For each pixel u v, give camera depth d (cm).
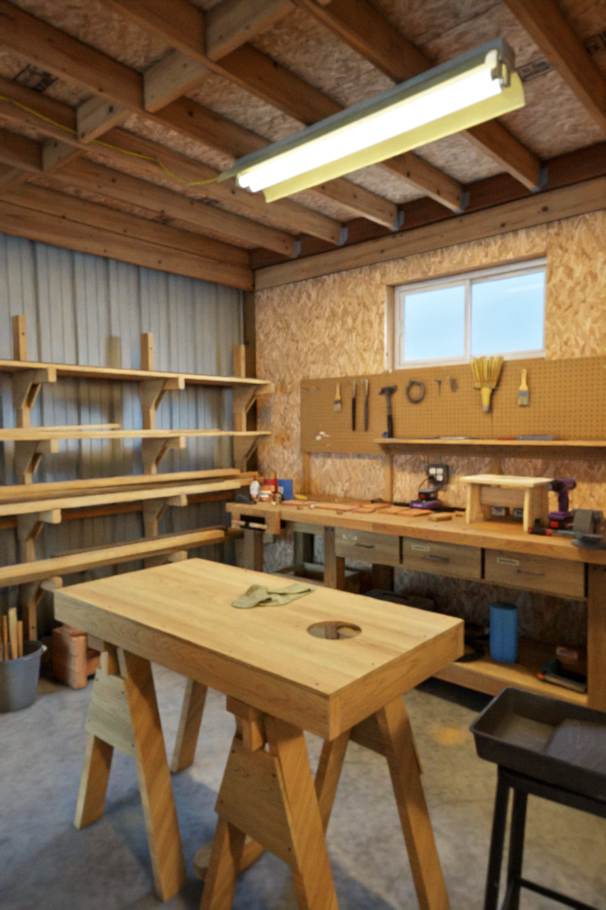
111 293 380.2
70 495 318.1
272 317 444.0
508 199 319.1
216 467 449.8
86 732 272.9
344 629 337.6
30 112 238.5
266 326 448.7
